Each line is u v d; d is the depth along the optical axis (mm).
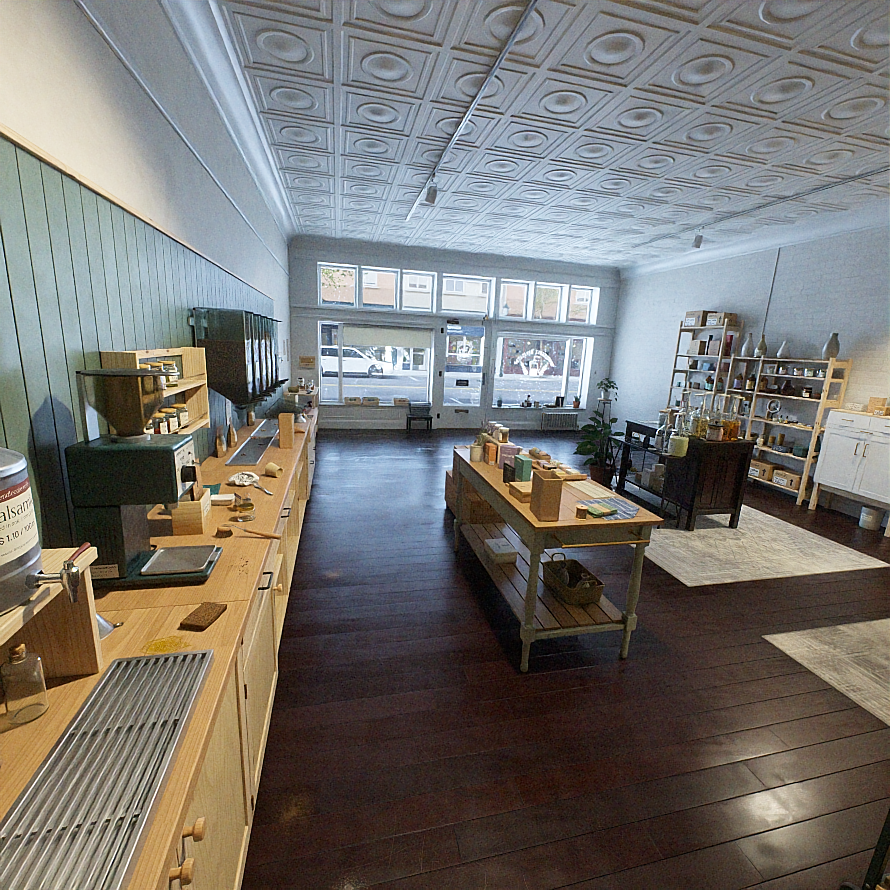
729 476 4318
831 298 5211
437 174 4469
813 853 1526
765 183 4214
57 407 1240
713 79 2703
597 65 2624
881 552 4055
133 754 757
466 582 3175
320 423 8315
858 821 1641
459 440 7911
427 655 2410
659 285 8003
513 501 2391
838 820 1641
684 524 4479
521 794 1682
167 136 2153
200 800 928
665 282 7859
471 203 5311
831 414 4919
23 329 1105
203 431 2596
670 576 3414
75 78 1391
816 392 5383
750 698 2219
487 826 1563
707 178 4187
